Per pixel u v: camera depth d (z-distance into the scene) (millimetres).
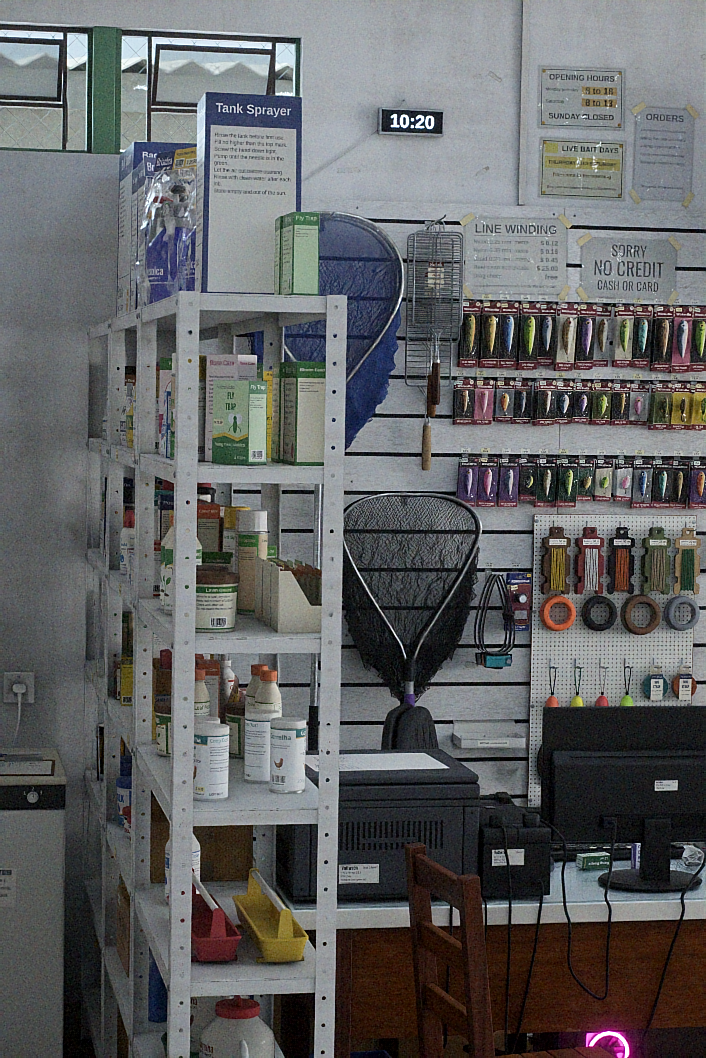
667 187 6484
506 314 6337
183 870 3995
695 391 6439
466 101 6359
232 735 4563
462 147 6365
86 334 6202
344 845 4692
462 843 4743
